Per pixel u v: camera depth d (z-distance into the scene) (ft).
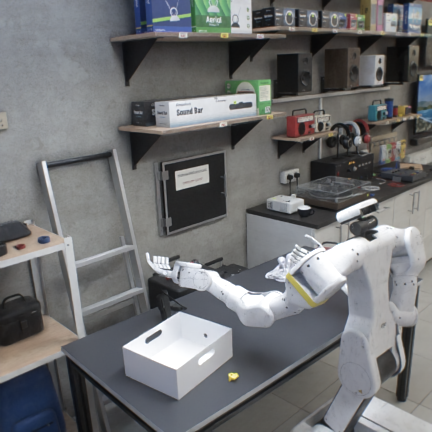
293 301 5.361
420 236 5.974
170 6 7.419
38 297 7.802
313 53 11.501
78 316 6.921
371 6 11.574
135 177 8.748
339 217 5.565
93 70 7.793
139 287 8.501
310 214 10.152
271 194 11.491
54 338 7.170
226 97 8.482
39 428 7.157
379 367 5.686
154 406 5.336
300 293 5.256
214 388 5.598
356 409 6.046
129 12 8.036
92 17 7.605
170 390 5.457
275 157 11.341
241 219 10.924
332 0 11.747
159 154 9.021
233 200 10.628
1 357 6.724
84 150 7.953
